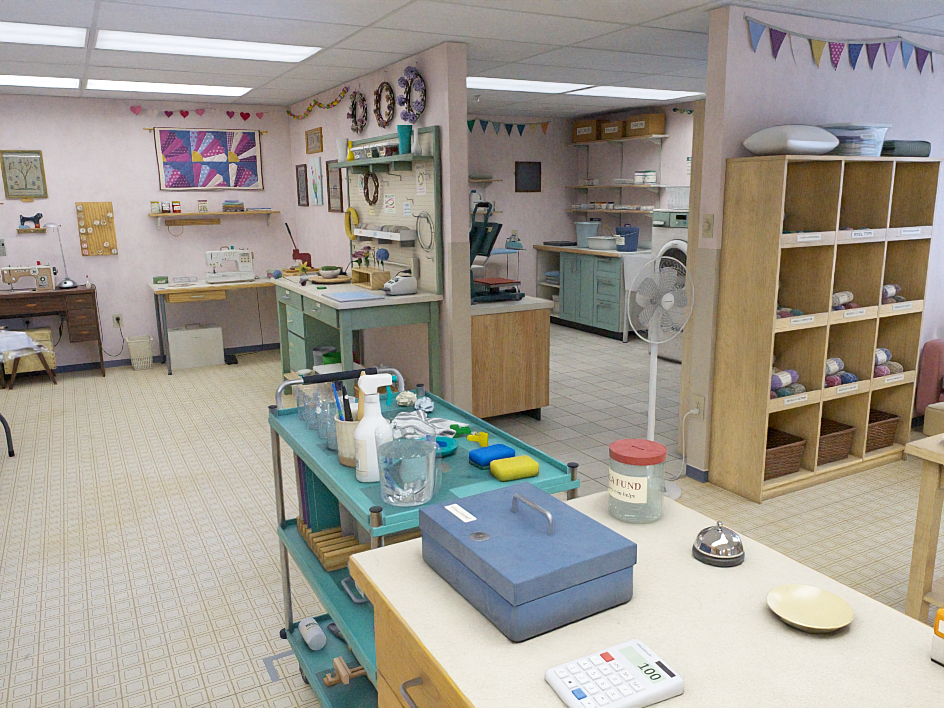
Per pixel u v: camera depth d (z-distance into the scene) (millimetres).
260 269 7201
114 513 3616
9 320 6275
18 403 5578
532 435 4691
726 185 3569
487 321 4651
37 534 3401
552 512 1212
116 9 3333
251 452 4448
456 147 4277
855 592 1138
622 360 6727
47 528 3462
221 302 7082
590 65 4990
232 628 2643
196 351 6660
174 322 6912
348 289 4828
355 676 2058
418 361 5006
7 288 6226
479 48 4348
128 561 3138
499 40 4127
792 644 1010
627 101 7040
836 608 1076
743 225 3508
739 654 990
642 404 5337
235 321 7178
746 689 921
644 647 975
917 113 4192
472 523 1175
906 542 3215
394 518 1463
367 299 4324
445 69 4186
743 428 3652
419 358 4985
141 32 3800
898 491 3754
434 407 2254
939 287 4612
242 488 3904
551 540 1115
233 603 2804
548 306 4853
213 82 5517
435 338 4586
